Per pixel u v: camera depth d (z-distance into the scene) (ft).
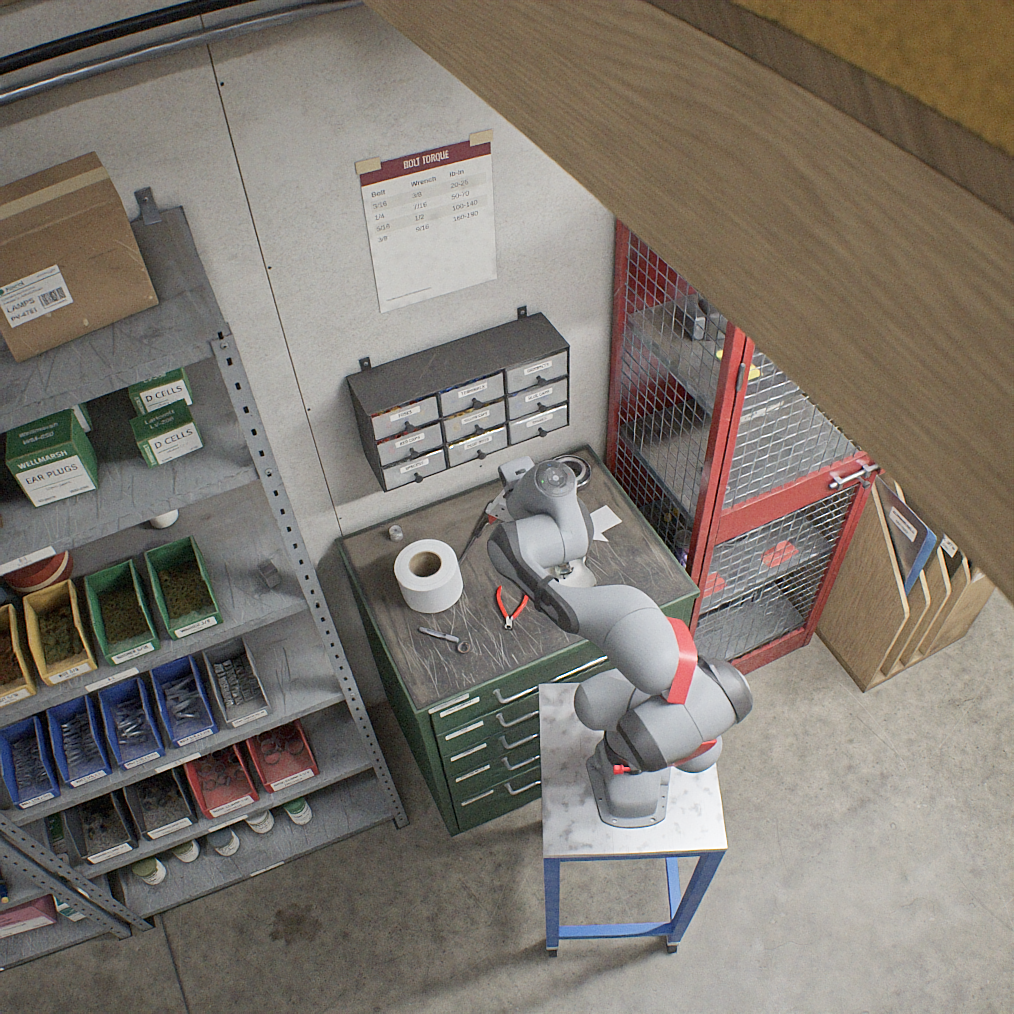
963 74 1.188
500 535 4.994
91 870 7.323
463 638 7.150
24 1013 7.957
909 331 1.525
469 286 6.605
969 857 8.579
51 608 5.933
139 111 4.680
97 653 5.735
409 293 6.417
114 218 4.041
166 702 6.937
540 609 4.802
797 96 1.546
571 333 7.412
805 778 9.331
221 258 5.576
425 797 9.457
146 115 4.715
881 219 1.480
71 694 5.585
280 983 8.199
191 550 6.127
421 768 9.048
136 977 8.234
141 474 4.967
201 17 4.468
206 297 4.492
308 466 7.190
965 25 1.145
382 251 6.067
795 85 1.542
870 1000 7.755
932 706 9.764
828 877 8.600
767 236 1.807
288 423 6.788
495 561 5.044
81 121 4.567
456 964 8.281
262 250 5.670
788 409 8.468
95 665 5.622
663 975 8.098
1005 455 1.412
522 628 7.183
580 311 7.278
